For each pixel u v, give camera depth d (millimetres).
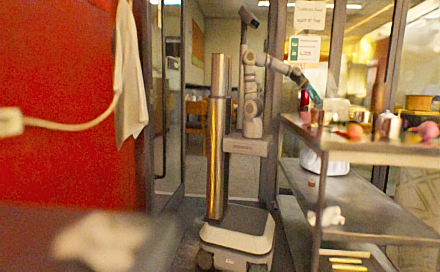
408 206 1404
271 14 2105
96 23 907
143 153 1690
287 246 1717
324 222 1073
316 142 980
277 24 1986
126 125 1213
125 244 344
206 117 5666
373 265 1336
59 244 355
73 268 311
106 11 970
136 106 1240
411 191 1384
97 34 913
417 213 1333
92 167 917
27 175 639
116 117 1259
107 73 993
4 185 579
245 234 1368
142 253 345
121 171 1390
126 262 321
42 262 318
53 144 722
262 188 2364
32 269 306
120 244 344
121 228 384
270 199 2232
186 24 4643
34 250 340
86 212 447
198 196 2438
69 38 769
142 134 1660
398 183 1503
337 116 1466
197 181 2844
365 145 923
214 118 1376
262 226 1456
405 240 1002
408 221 1136
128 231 376
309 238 1563
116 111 1251
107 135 1013
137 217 438
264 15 6213
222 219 1500
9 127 568
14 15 584
